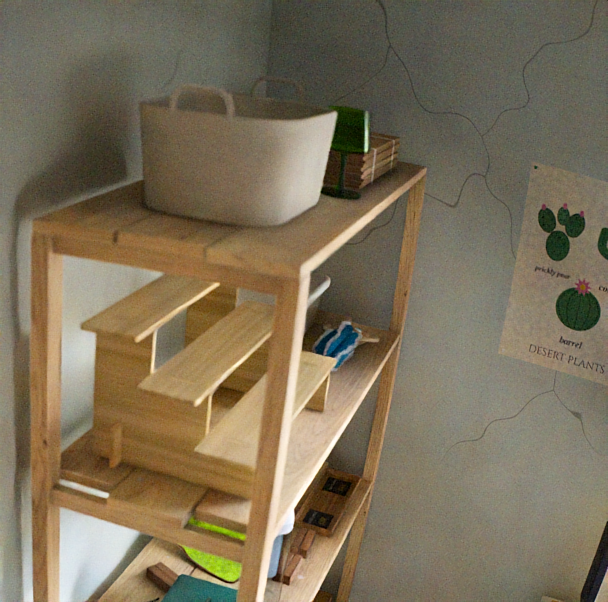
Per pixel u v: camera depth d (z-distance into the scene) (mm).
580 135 1719
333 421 1667
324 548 2058
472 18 1706
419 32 1784
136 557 2003
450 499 2326
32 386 1366
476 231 1961
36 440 1412
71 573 1792
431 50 1793
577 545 2194
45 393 1361
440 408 2223
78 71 1269
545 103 1724
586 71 1638
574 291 1904
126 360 1403
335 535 2106
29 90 1173
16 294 1315
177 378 1384
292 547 2018
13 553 1543
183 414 1401
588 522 2150
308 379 1606
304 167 1257
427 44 1790
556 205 1829
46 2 1131
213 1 1619
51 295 1282
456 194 1942
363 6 1813
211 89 1129
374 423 2253
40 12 1127
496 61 1732
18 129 1183
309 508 2197
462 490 2296
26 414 1449
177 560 1998
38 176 1268
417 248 2055
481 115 1816
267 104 1434
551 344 1995
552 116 1731
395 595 2547
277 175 1196
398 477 2372
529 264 1932
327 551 2048
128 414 1449
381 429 2251
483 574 2376
